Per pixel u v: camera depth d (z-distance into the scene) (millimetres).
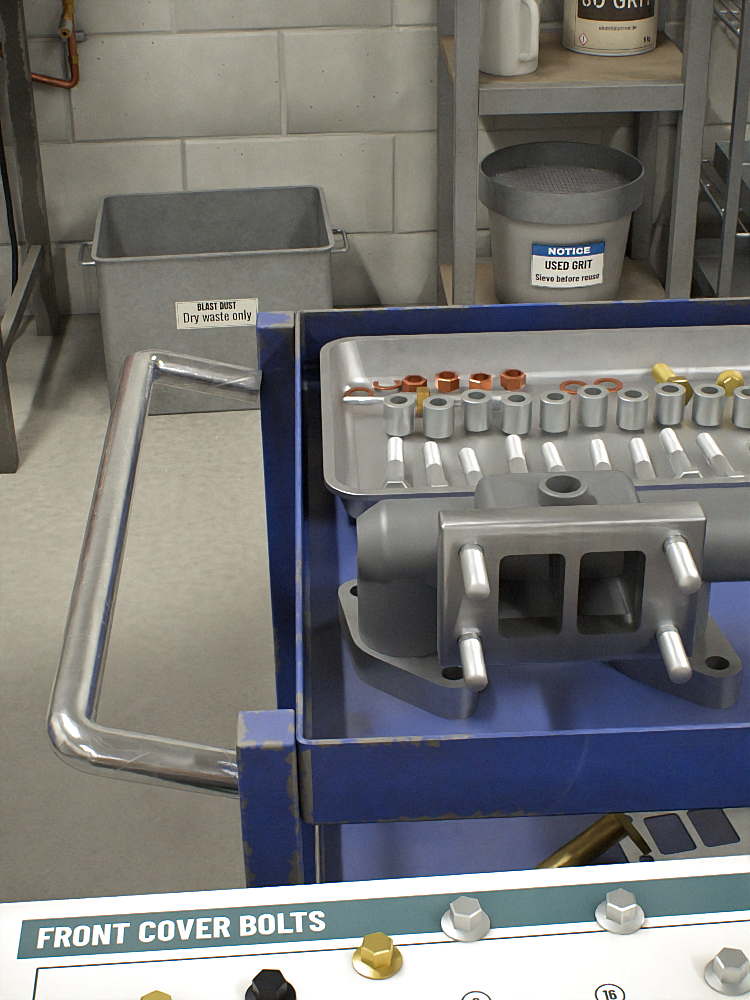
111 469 903
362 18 3043
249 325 2839
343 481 928
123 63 3065
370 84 3105
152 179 3181
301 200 3068
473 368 1056
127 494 889
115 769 704
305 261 2792
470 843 1197
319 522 910
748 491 758
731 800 702
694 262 3152
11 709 2172
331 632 817
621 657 719
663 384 1001
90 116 3113
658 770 692
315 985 554
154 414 2908
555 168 3118
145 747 707
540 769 689
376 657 767
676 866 601
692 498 753
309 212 3081
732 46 3097
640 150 3147
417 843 1198
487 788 693
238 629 2328
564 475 720
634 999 546
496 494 722
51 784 2038
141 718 2152
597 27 2859
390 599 752
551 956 563
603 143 3186
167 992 552
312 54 3072
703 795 700
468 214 2816
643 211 3209
